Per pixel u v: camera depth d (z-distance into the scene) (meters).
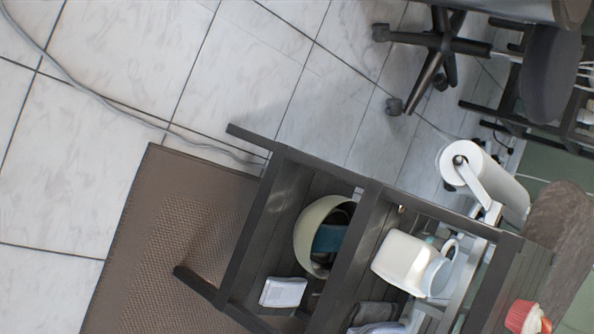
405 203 1.006
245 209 1.449
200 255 1.377
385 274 1.068
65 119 1.022
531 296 1.036
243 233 1.216
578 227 1.253
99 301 1.189
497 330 0.929
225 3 1.219
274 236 1.252
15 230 1.004
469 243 2.362
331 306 1.042
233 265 1.211
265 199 1.202
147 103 1.150
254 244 1.211
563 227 1.149
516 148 2.729
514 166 2.718
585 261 1.502
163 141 1.210
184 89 1.210
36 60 0.946
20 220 1.007
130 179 1.172
